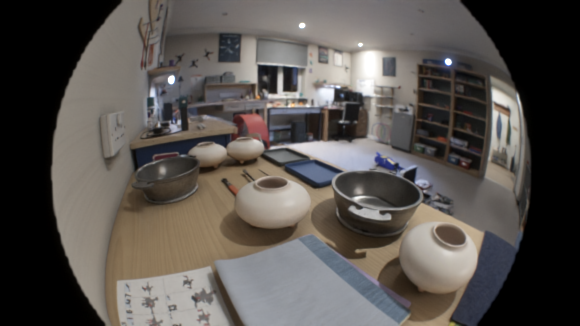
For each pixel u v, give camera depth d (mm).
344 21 2852
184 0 1646
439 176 2672
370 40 3759
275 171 572
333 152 3730
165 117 1315
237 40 3439
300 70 4553
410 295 185
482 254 202
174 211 357
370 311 162
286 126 4661
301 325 154
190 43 2994
